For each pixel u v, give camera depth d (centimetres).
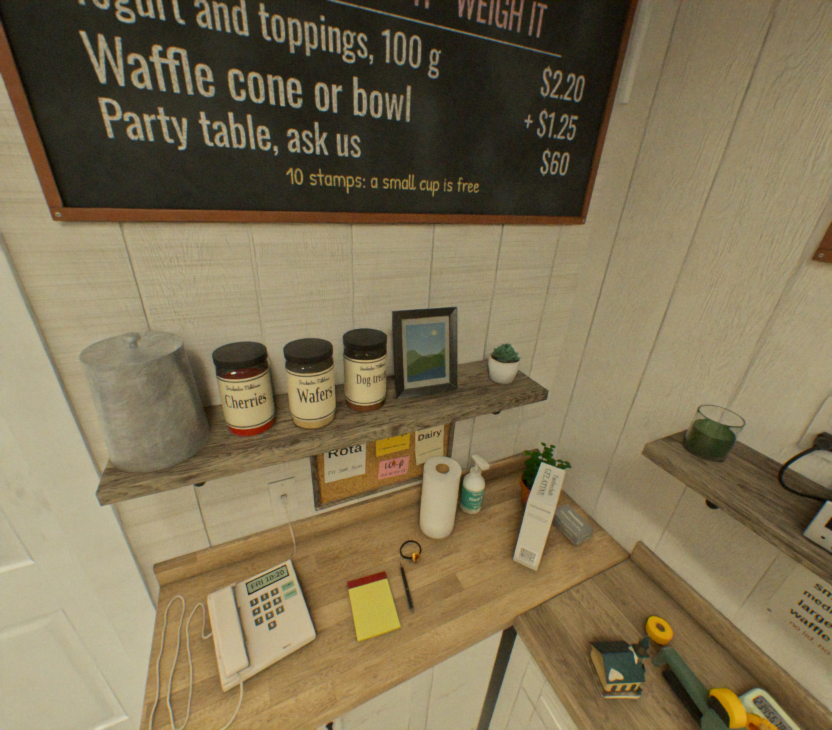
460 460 130.4
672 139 87.6
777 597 81.5
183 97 60.9
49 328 66.7
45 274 63.4
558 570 107.9
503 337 114.3
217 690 79.0
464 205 89.8
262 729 73.9
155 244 68.1
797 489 70.8
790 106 68.9
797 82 67.7
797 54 67.2
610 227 105.1
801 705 78.9
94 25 53.8
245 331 81.3
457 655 95.8
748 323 79.4
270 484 100.0
